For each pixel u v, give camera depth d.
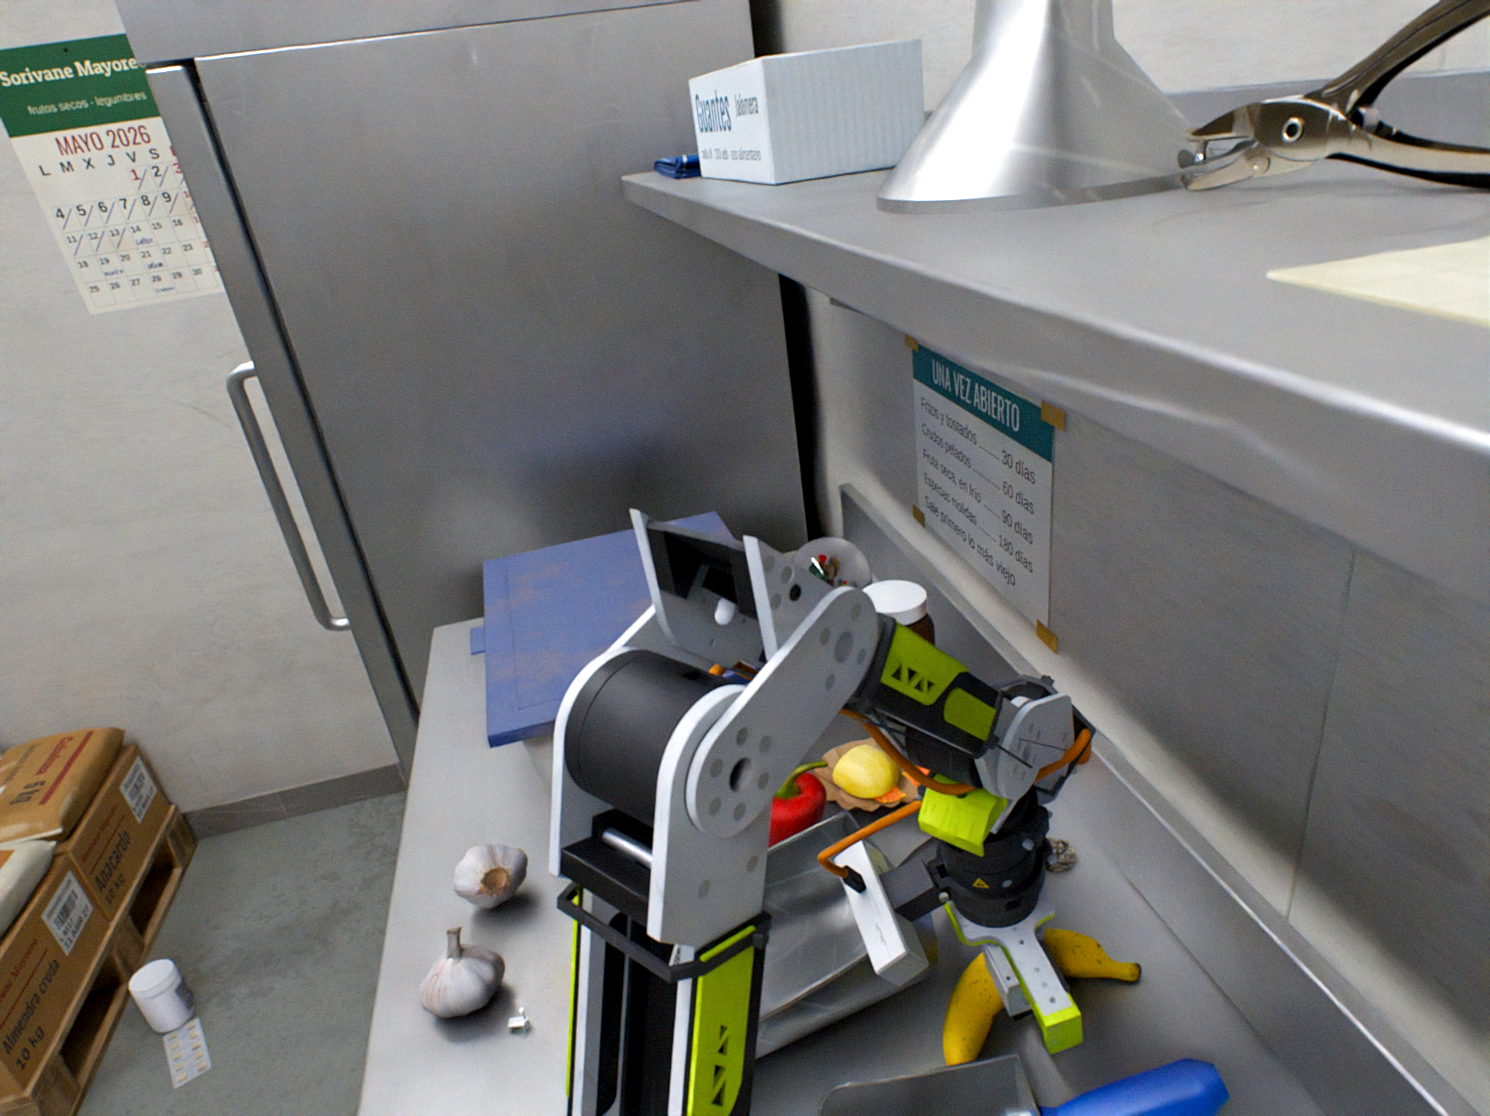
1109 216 0.331
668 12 1.151
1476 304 0.171
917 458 1.071
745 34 1.180
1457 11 0.272
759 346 1.352
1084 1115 0.538
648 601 1.039
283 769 2.364
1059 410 0.735
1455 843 0.460
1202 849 0.654
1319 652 0.522
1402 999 0.518
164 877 2.242
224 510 2.069
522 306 1.254
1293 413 0.152
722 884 0.326
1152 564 0.662
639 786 0.303
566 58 1.146
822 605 0.331
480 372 1.277
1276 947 0.582
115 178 1.770
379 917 2.062
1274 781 0.584
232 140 1.102
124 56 1.697
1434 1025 0.499
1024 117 0.380
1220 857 0.645
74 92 1.702
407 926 0.802
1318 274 0.207
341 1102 1.666
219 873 2.258
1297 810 0.569
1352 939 0.546
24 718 2.158
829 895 0.757
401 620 1.399
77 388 1.903
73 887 1.854
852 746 0.923
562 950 0.758
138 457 1.984
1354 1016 0.530
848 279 0.356
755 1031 0.356
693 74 1.186
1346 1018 0.533
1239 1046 0.616
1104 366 0.201
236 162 1.112
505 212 1.202
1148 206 0.342
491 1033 0.695
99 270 1.825
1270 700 0.571
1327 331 0.171
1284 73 0.460
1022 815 0.540
